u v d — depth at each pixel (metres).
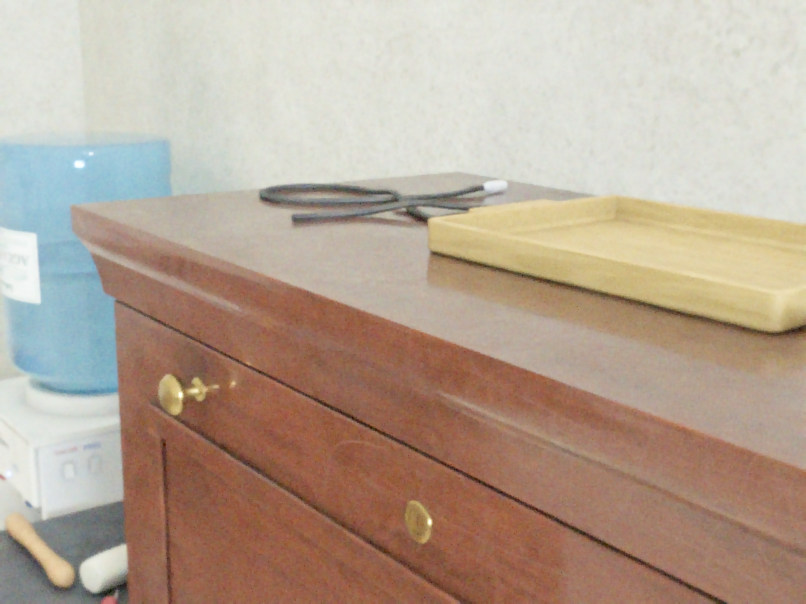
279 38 1.621
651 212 0.939
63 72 2.222
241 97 1.735
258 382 0.846
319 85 1.553
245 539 0.900
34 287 1.668
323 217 0.975
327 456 0.778
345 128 1.515
